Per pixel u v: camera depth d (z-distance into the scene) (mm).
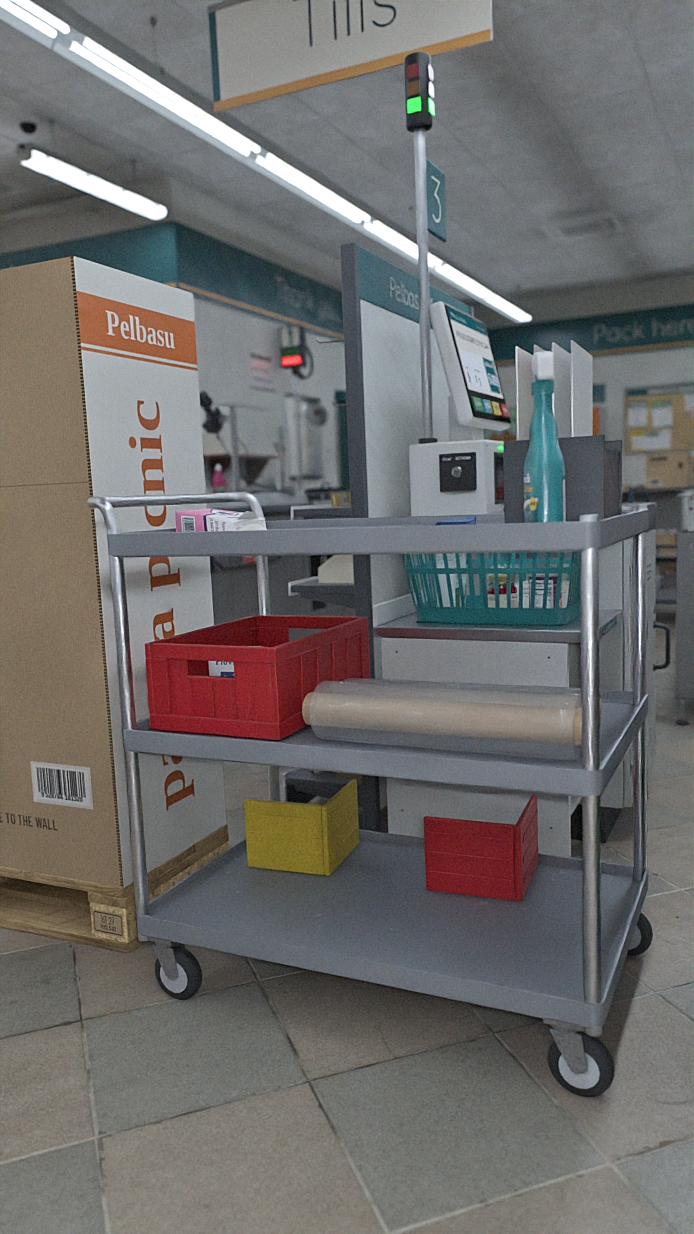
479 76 5122
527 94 5383
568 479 1504
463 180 6808
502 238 8425
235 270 7237
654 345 10605
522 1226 1180
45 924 2034
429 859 1807
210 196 6933
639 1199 1217
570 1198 1223
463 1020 1636
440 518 1911
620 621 2310
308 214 7455
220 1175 1289
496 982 1471
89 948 1961
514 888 1752
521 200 7340
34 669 1933
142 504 1791
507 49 4838
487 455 2414
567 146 6237
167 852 2046
